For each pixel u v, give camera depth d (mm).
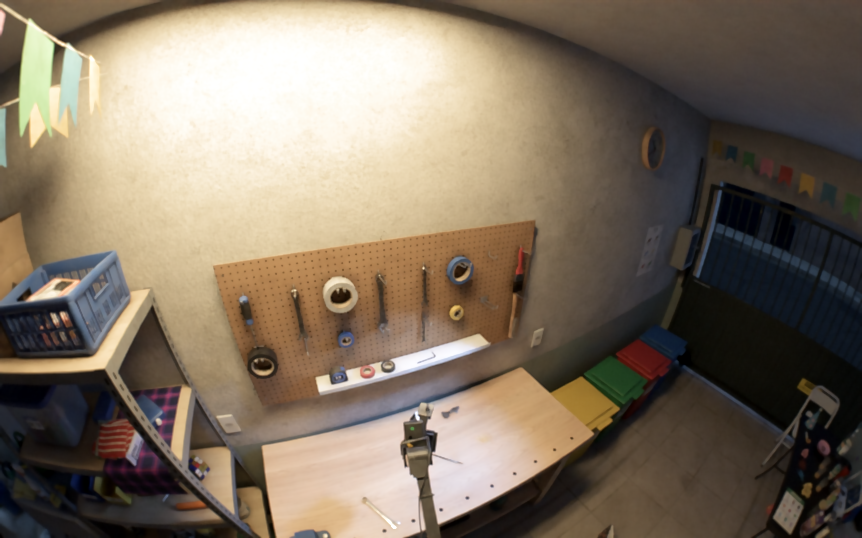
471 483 1071
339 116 885
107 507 466
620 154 1570
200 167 739
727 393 2146
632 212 1830
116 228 643
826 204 1204
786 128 1256
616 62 1326
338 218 1002
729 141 2048
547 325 1778
